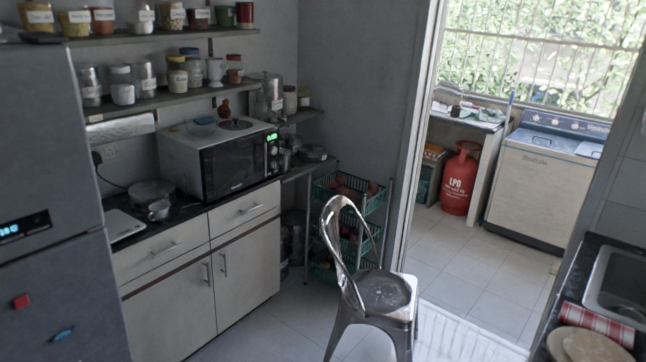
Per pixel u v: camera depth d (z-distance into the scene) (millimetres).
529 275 2952
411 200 2584
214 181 1855
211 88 1921
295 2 2434
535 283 2875
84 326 1225
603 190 1787
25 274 1050
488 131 3135
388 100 2294
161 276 1781
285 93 2392
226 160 1873
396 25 2129
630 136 1675
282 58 2489
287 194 2940
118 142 1848
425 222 3535
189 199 1904
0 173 940
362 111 2421
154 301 1793
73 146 1045
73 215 1098
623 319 1373
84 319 1218
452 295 2717
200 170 1804
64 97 995
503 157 3154
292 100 2407
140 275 1704
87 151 1076
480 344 2357
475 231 3447
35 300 1089
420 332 2413
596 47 3020
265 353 2222
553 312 1387
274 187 2196
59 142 1017
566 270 1988
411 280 2122
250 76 2214
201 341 2115
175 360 2008
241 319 2425
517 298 2725
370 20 2208
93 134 1671
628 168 1713
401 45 2147
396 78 2223
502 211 3292
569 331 1263
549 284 2873
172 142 1865
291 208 3030
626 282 1743
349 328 2412
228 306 2199
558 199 3011
